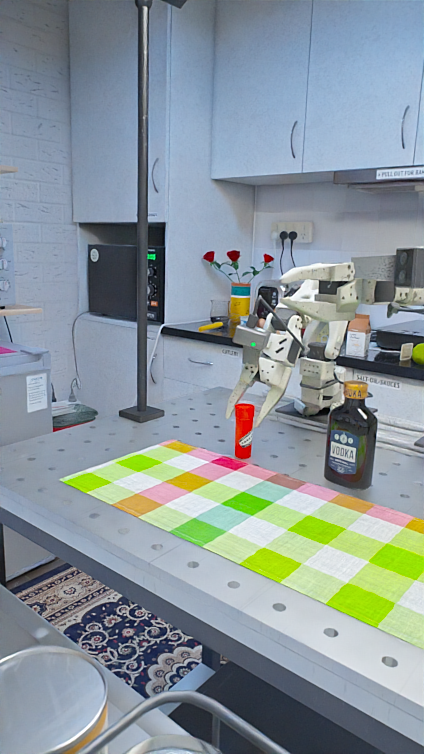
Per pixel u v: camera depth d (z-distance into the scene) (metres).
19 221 2.372
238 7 2.115
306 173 2.078
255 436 0.931
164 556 0.565
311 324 0.935
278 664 0.482
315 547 0.590
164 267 2.282
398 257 0.594
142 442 0.886
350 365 1.719
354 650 0.442
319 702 0.460
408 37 1.733
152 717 0.409
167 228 2.196
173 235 2.218
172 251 2.228
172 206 2.187
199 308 2.407
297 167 2.051
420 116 1.744
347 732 0.801
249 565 0.553
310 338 0.934
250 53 2.110
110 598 1.955
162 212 2.174
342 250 2.319
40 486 0.716
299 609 0.489
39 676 0.316
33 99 2.326
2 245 1.954
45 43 2.324
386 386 1.672
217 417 1.027
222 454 0.846
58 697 0.302
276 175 2.164
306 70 1.972
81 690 0.307
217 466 0.797
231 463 0.810
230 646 0.516
